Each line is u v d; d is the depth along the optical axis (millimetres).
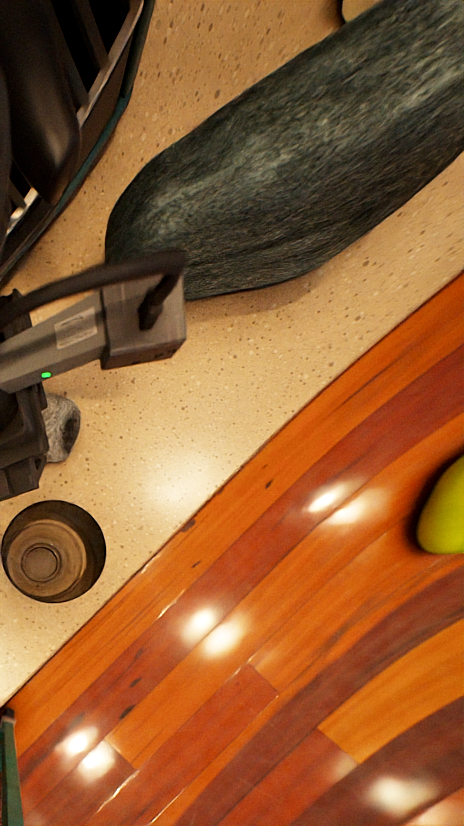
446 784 1323
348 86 340
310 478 1330
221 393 428
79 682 1324
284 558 1328
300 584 1327
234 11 430
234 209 348
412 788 1322
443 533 1259
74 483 428
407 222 429
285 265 405
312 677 1325
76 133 267
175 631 1326
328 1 430
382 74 342
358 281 429
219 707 1324
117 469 428
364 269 429
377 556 1328
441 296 1333
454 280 1333
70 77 379
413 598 1327
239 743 1323
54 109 263
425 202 429
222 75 430
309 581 1327
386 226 429
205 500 429
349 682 1325
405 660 1325
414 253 429
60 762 1322
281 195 349
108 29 397
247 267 396
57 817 1321
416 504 1329
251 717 1324
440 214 429
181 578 1327
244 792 1322
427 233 429
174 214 351
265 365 428
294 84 341
